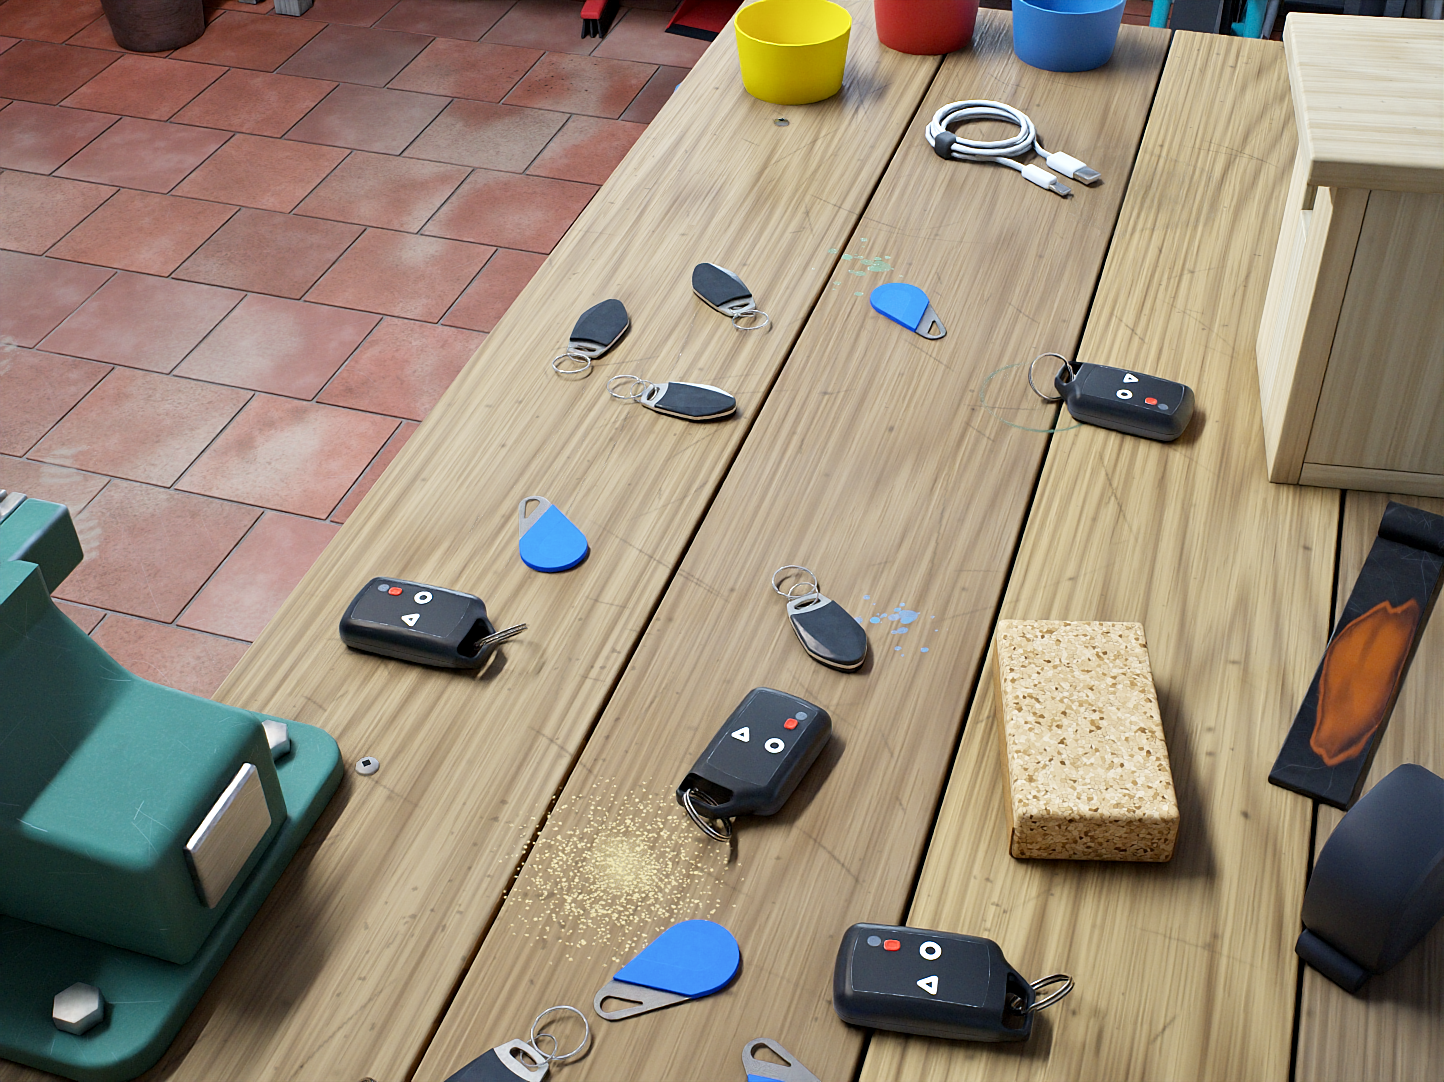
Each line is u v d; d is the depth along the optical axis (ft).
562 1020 2.056
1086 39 3.900
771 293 3.267
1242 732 2.390
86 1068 1.972
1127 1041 2.021
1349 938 2.024
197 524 7.320
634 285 3.297
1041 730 2.270
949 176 3.598
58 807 2.003
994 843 2.249
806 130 3.765
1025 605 2.595
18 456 7.712
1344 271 2.544
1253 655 2.505
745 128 3.777
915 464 2.860
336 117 10.162
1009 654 2.380
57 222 9.282
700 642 2.546
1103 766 2.220
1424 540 2.642
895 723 2.415
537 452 2.903
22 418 7.923
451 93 10.375
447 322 8.474
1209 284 3.265
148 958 2.078
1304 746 2.351
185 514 7.372
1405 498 2.771
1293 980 2.081
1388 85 2.551
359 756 2.385
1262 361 3.002
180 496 7.467
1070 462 2.857
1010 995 2.072
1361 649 2.490
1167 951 2.116
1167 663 2.496
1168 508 2.762
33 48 10.963
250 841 2.125
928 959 2.051
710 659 2.518
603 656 2.527
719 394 2.982
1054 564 2.664
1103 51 3.949
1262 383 2.977
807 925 2.155
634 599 2.620
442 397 3.029
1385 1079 1.977
